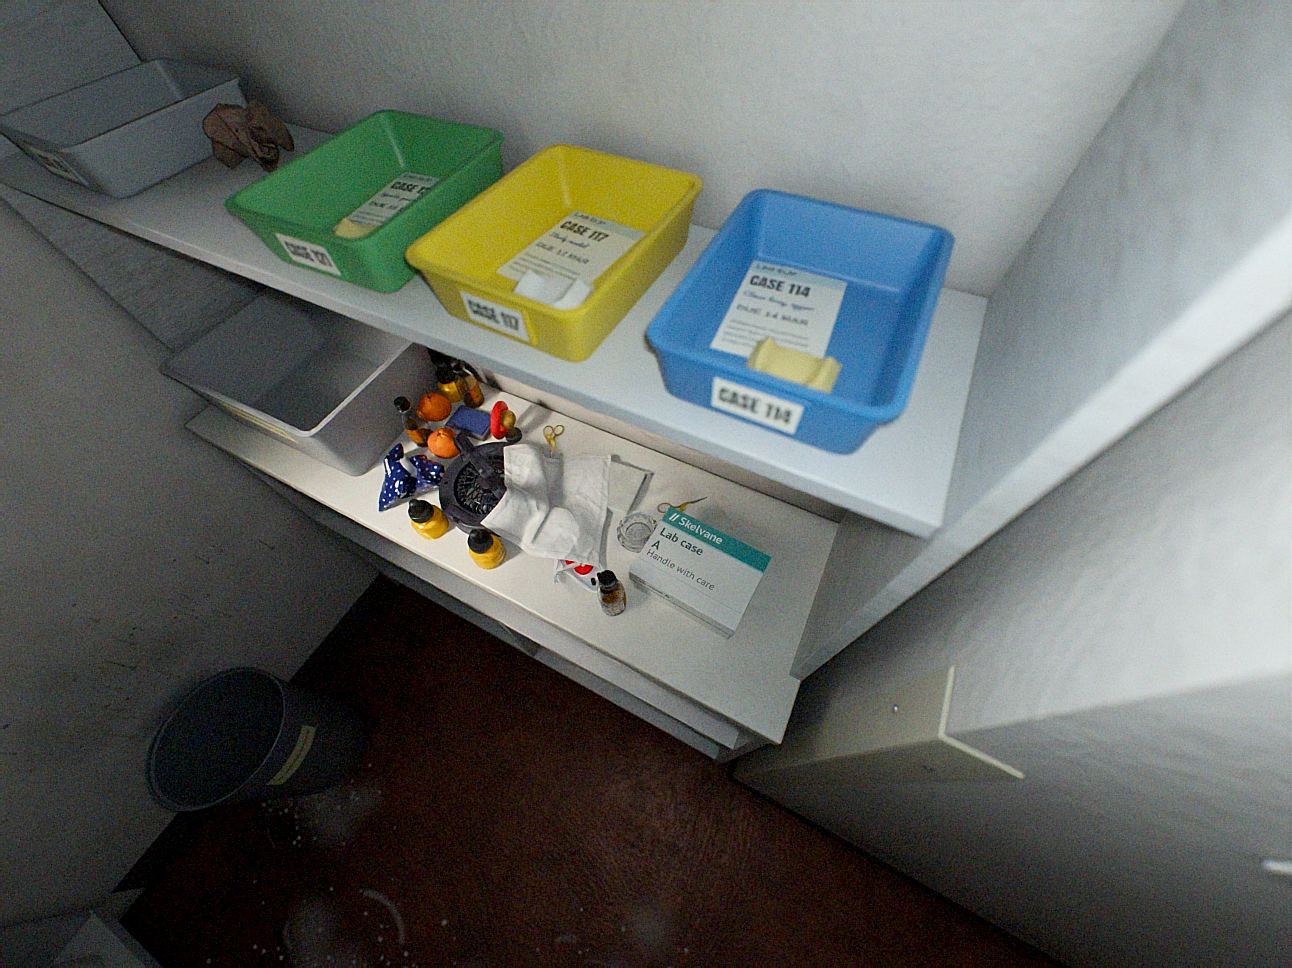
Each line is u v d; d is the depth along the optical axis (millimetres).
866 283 444
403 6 484
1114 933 580
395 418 904
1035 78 326
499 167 523
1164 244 197
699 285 380
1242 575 176
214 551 1118
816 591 748
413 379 907
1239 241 155
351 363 1043
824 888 1247
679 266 478
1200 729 194
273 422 767
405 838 1328
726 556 708
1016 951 1174
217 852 1323
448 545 808
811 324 420
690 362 335
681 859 1287
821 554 781
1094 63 309
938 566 336
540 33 445
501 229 468
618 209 507
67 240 728
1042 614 281
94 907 1179
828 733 590
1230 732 187
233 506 1119
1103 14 293
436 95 544
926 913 1216
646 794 1367
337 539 1426
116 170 558
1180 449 229
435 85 535
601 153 479
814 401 302
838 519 808
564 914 1234
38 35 639
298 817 1361
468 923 1230
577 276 466
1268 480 181
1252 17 201
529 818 1345
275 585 1297
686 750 1423
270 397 995
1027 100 335
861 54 356
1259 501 181
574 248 491
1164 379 184
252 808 1375
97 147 538
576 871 1280
